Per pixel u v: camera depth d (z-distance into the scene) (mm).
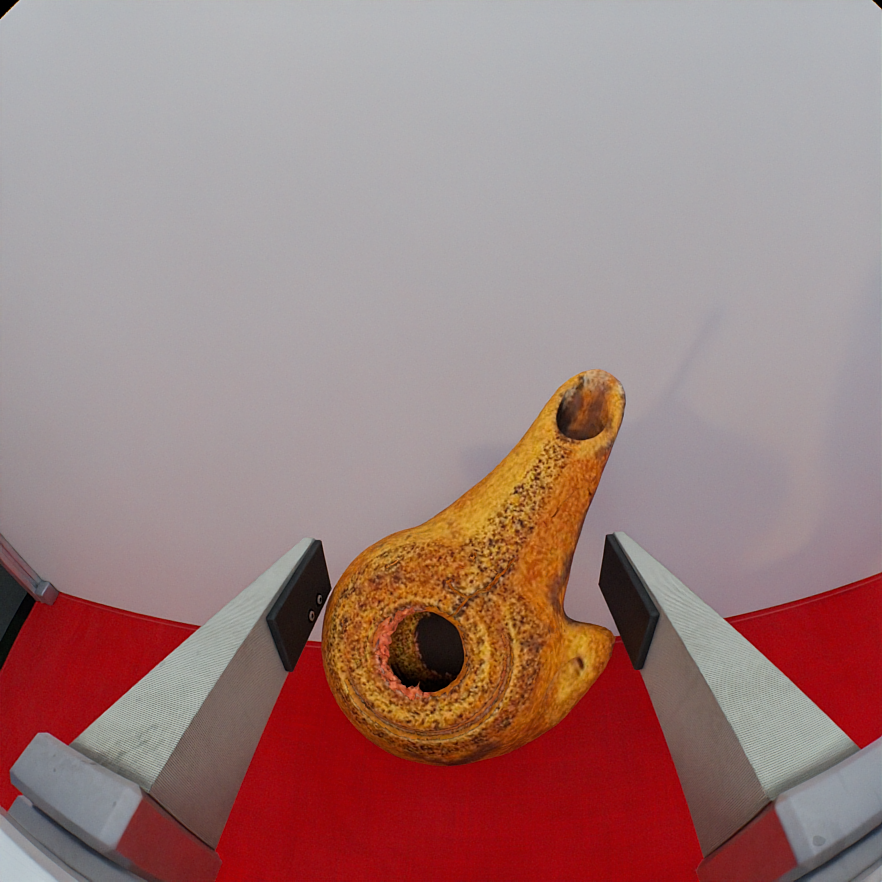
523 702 75
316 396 192
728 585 285
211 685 52
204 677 53
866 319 136
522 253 145
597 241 139
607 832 201
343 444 209
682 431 192
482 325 166
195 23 79
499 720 73
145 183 123
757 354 160
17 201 112
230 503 246
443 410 193
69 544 319
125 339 172
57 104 84
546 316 161
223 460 222
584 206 131
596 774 241
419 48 97
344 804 242
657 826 194
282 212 137
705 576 275
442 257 148
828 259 123
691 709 50
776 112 89
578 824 212
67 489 258
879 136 74
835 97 73
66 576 379
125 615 398
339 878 189
